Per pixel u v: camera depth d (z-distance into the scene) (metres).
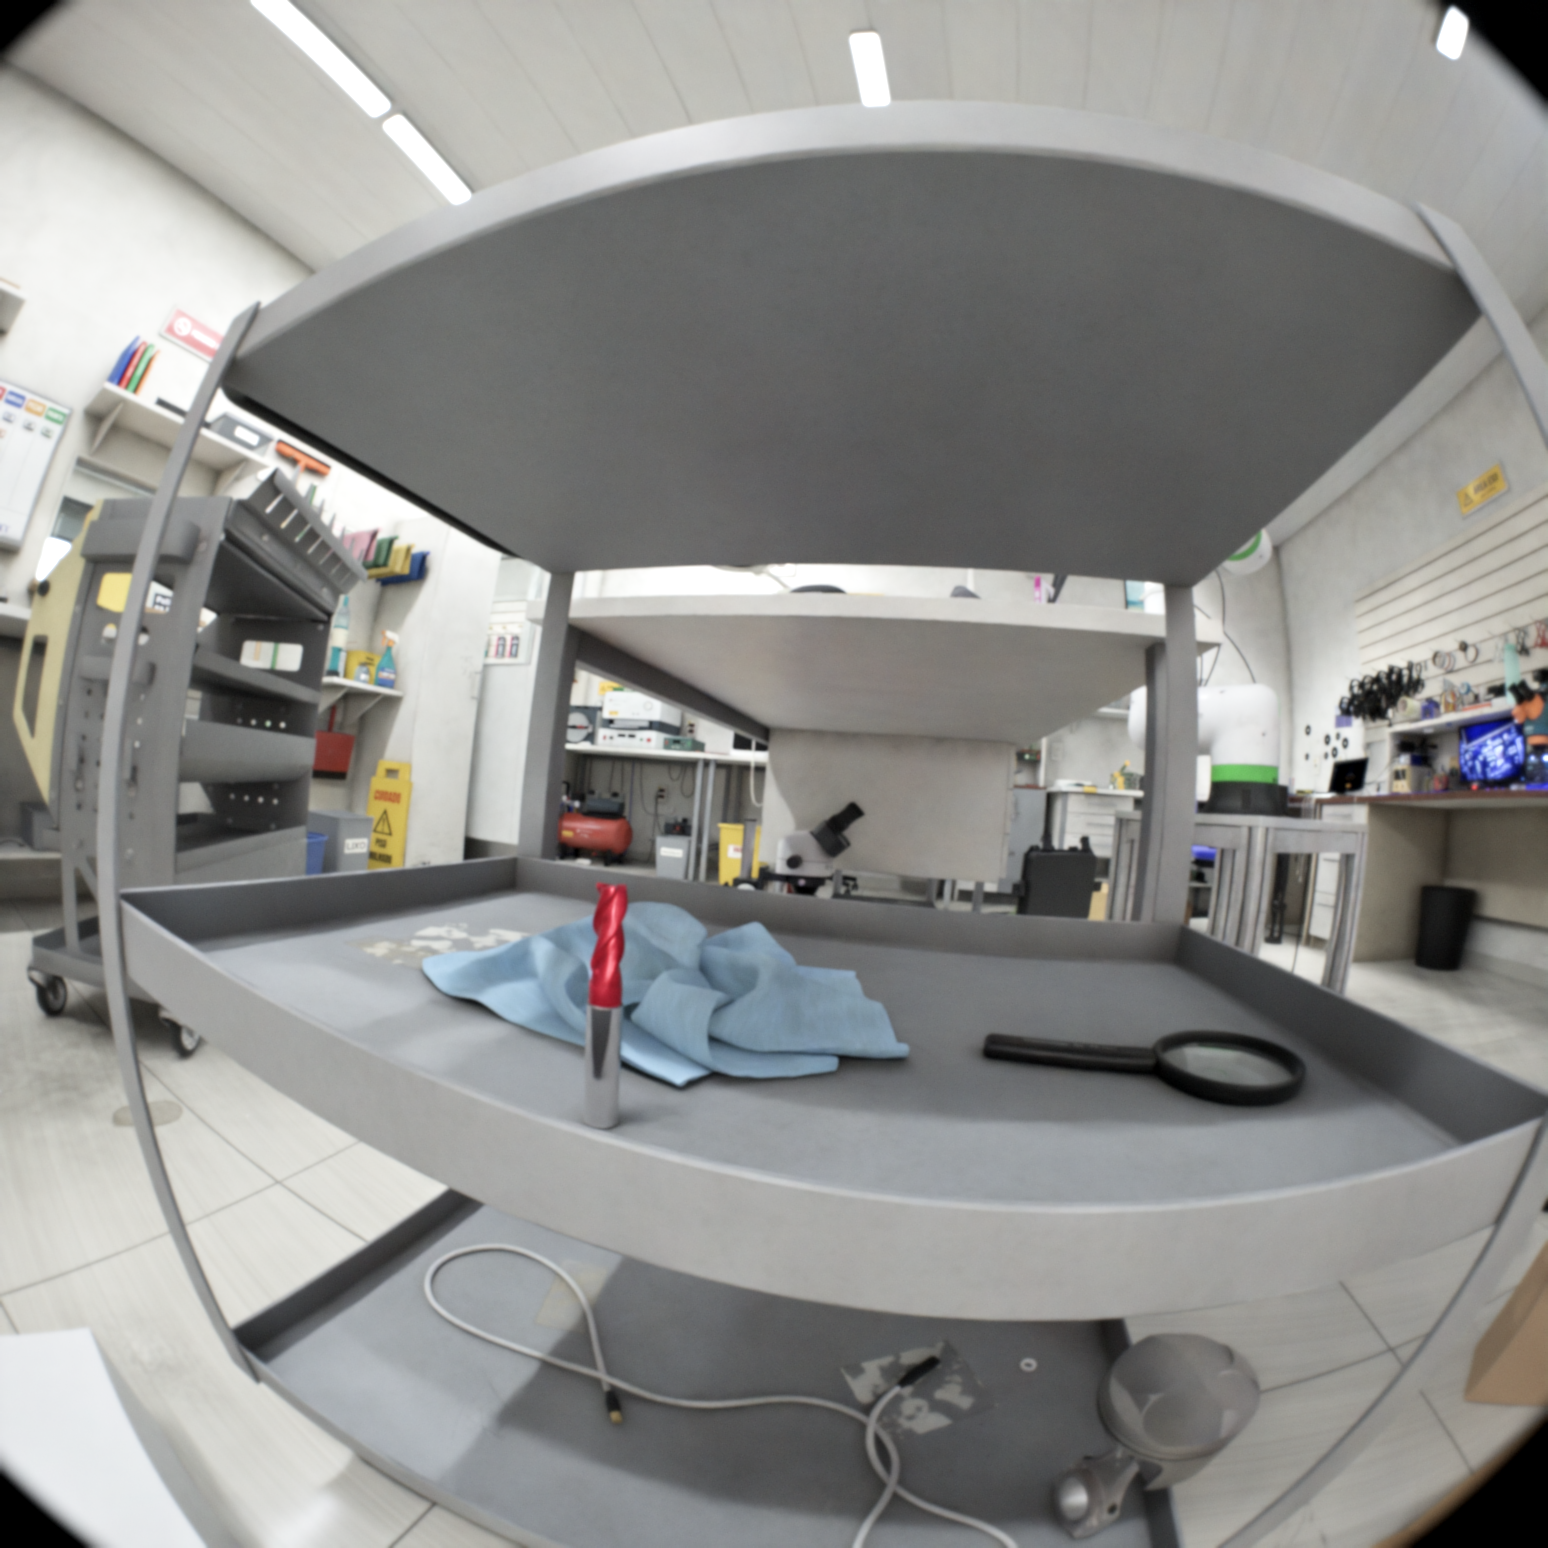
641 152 0.150
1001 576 3.924
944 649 0.669
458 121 1.117
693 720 4.393
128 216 0.781
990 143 0.118
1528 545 1.066
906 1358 0.324
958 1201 0.105
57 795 0.651
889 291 0.200
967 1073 0.244
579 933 0.371
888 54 0.906
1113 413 0.250
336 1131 0.689
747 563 0.542
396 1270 0.355
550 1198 0.127
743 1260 0.114
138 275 0.967
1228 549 0.359
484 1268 0.391
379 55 0.738
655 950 0.331
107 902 0.196
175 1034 0.700
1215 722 0.913
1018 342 0.216
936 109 0.123
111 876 0.195
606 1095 0.182
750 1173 0.117
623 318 0.228
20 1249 0.173
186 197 0.954
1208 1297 0.084
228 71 0.524
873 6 0.730
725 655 0.809
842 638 0.669
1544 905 0.990
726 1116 0.201
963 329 0.215
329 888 0.363
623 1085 0.217
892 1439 0.238
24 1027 0.537
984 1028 0.301
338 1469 0.171
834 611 0.589
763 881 1.475
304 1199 0.518
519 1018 0.266
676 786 4.401
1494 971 1.241
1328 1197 0.079
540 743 0.592
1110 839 3.133
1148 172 0.108
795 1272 0.111
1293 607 3.239
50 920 0.990
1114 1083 0.223
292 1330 0.242
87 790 0.680
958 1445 0.224
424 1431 0.196
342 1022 0.222
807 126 0.134
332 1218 0.504
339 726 2.450
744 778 4.278
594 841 3.948
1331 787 2.564
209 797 1.264
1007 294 0.188
